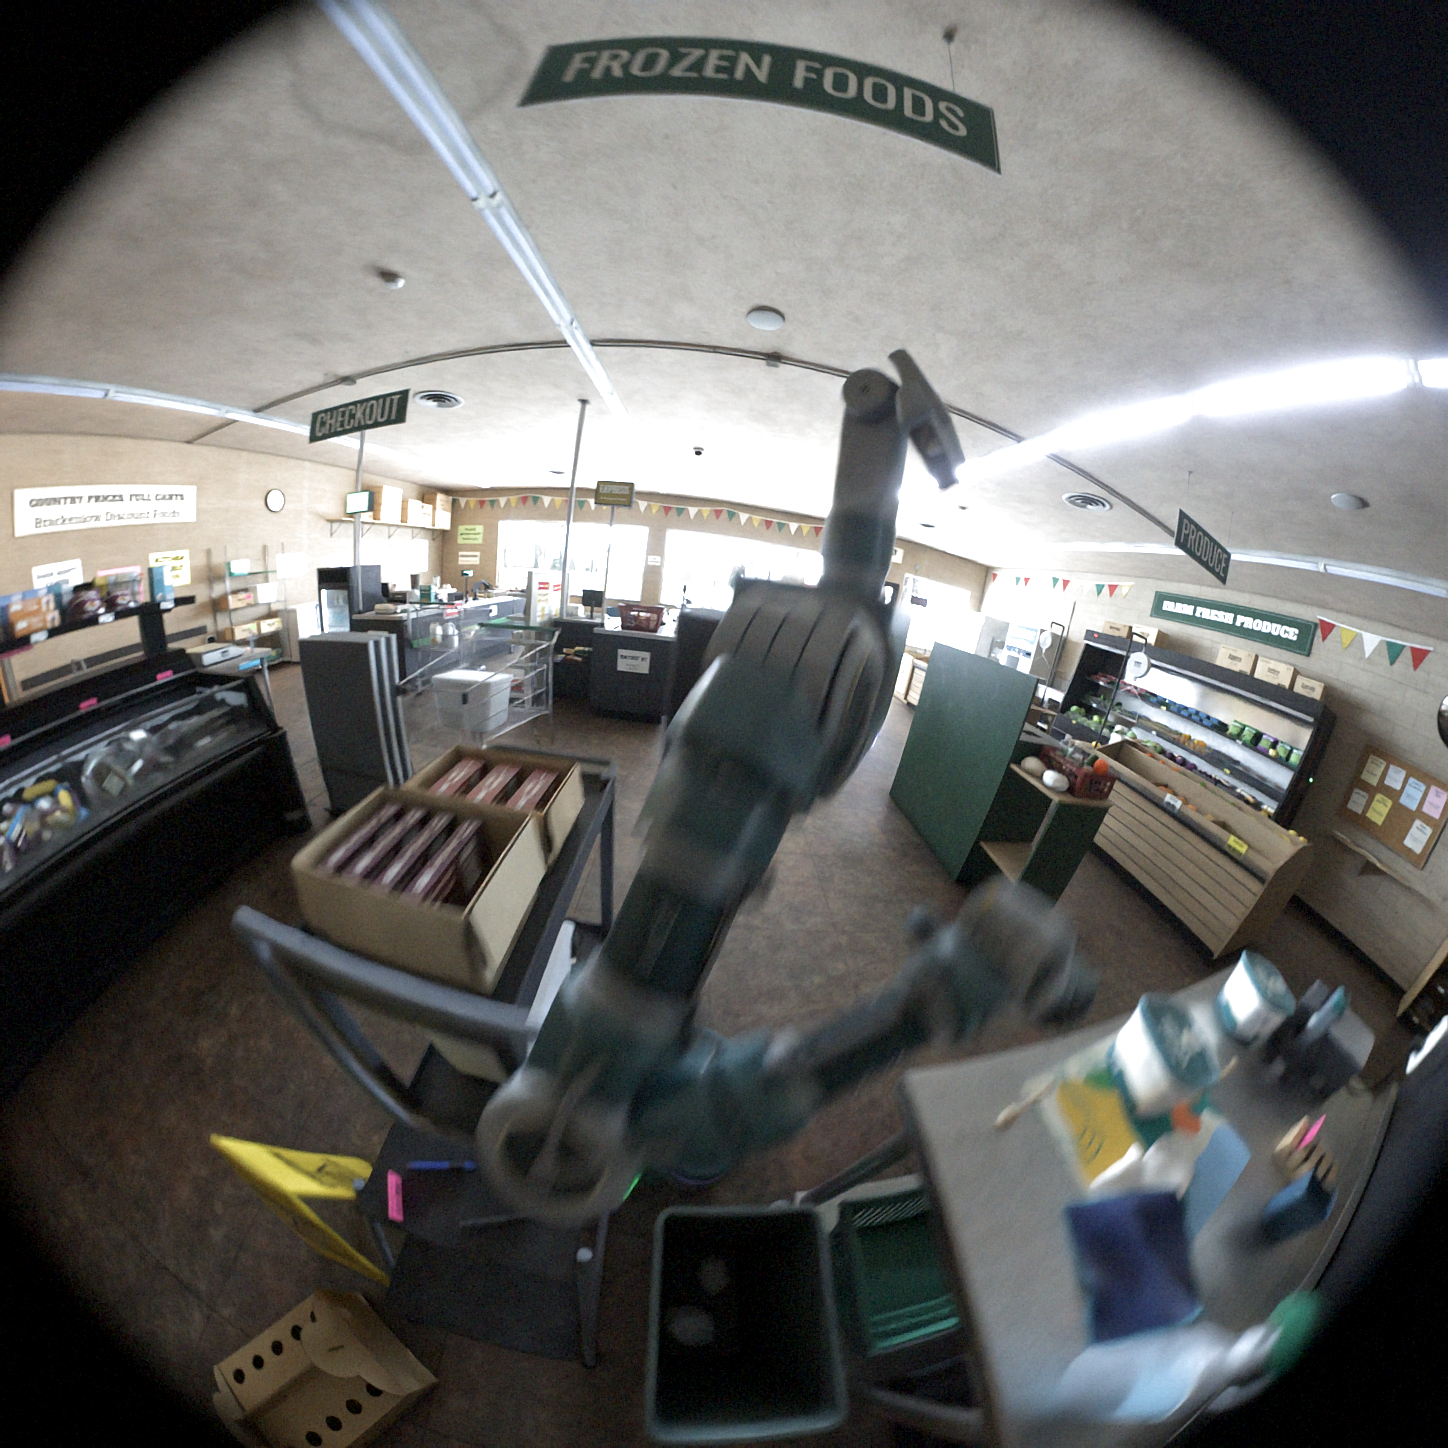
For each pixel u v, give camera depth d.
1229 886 1.326
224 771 1.158
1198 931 1.469
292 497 3.801
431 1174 0.399
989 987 0.190
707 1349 0.349
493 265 1.207
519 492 7.836
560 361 2.430
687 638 0.450
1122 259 0.499
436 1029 0.441
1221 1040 0.319
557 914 0.676
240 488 2.869
